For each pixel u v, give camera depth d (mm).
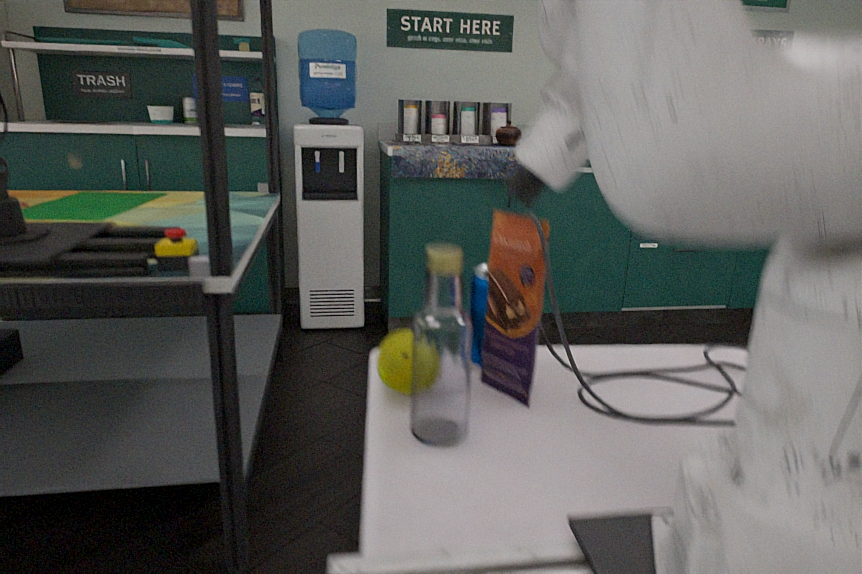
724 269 3090
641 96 210
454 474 516
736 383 708
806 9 3372
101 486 1350
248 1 2921
